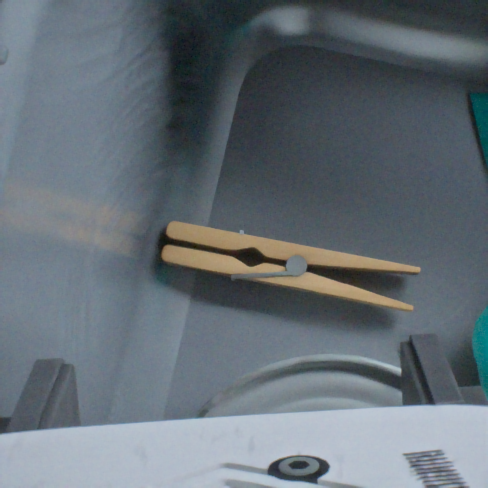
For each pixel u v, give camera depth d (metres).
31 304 0.293
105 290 0.355
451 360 0.400
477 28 0.399
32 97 0.265
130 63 0.331
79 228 0.318
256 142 0.406
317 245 0.403
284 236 0.403
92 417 0.371
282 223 0.404
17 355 0.291
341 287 0.388
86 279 0.334
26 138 0.267
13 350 0.288
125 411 0.394
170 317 0.400
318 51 0.409
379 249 0.403
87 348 0.349
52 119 0.280
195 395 0.399
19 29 0.258
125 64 0.327
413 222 0.403
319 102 0.407
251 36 0.407
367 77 0.408
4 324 0.278
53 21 0.268
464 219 0.403
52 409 0.250
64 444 0.199
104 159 0.326
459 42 0.405
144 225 0.383
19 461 0.195
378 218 0.404
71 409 0.268
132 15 0.323
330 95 0.407
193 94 0.400
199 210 0.403
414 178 0.405
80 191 0.312
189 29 0.382
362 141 0.406
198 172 0.403
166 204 0.396
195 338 0.401
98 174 0.324
